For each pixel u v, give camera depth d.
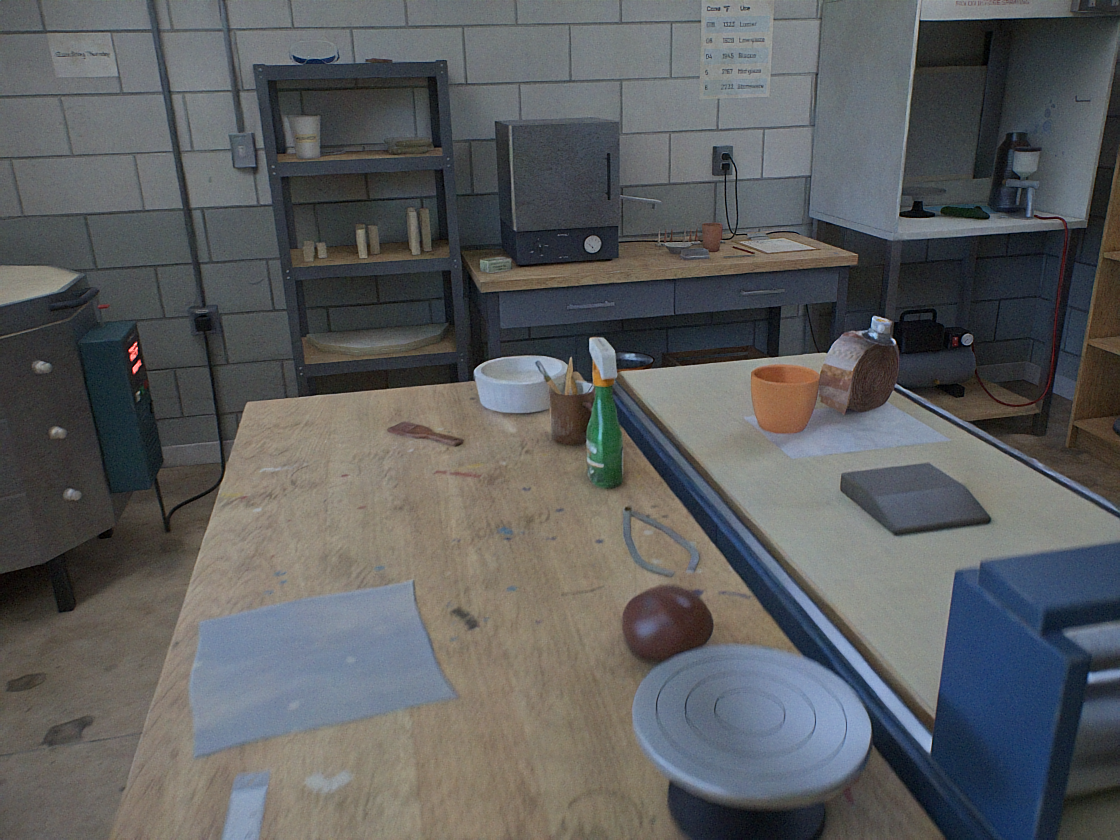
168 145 3.392
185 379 3.688
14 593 2.877
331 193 3.567
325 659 1.055
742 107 3.795
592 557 1.261
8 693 2.404
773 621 1.104
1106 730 0.768
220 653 1.072
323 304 3.703
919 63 3.844
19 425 2.516
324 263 3.283
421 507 1.422
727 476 1.499
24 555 2.601
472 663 1.041
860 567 1.217
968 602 0.799
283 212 3.157
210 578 1.236
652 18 3.602
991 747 0.788
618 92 3.669
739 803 0.709
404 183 3.612
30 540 2.598
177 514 3.370
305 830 0.817
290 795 0.857
